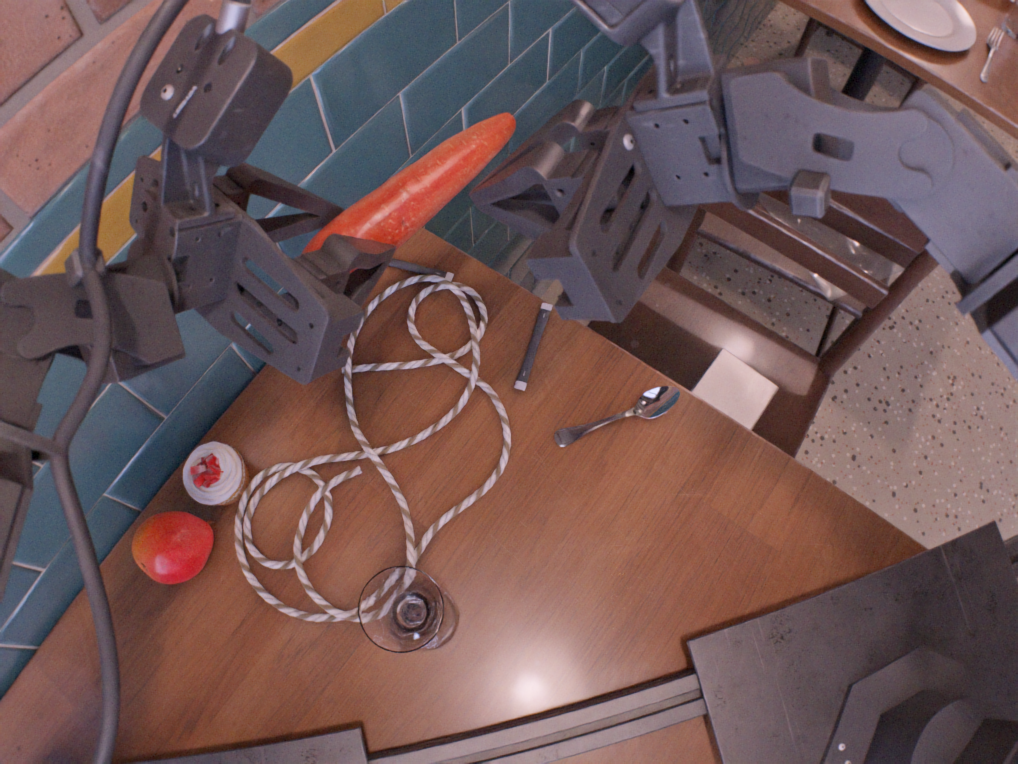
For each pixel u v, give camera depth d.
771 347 1.045
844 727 0.515
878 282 0.841
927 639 0.551
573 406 0.695
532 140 0.297
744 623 0.564
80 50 0.332
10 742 0.544
